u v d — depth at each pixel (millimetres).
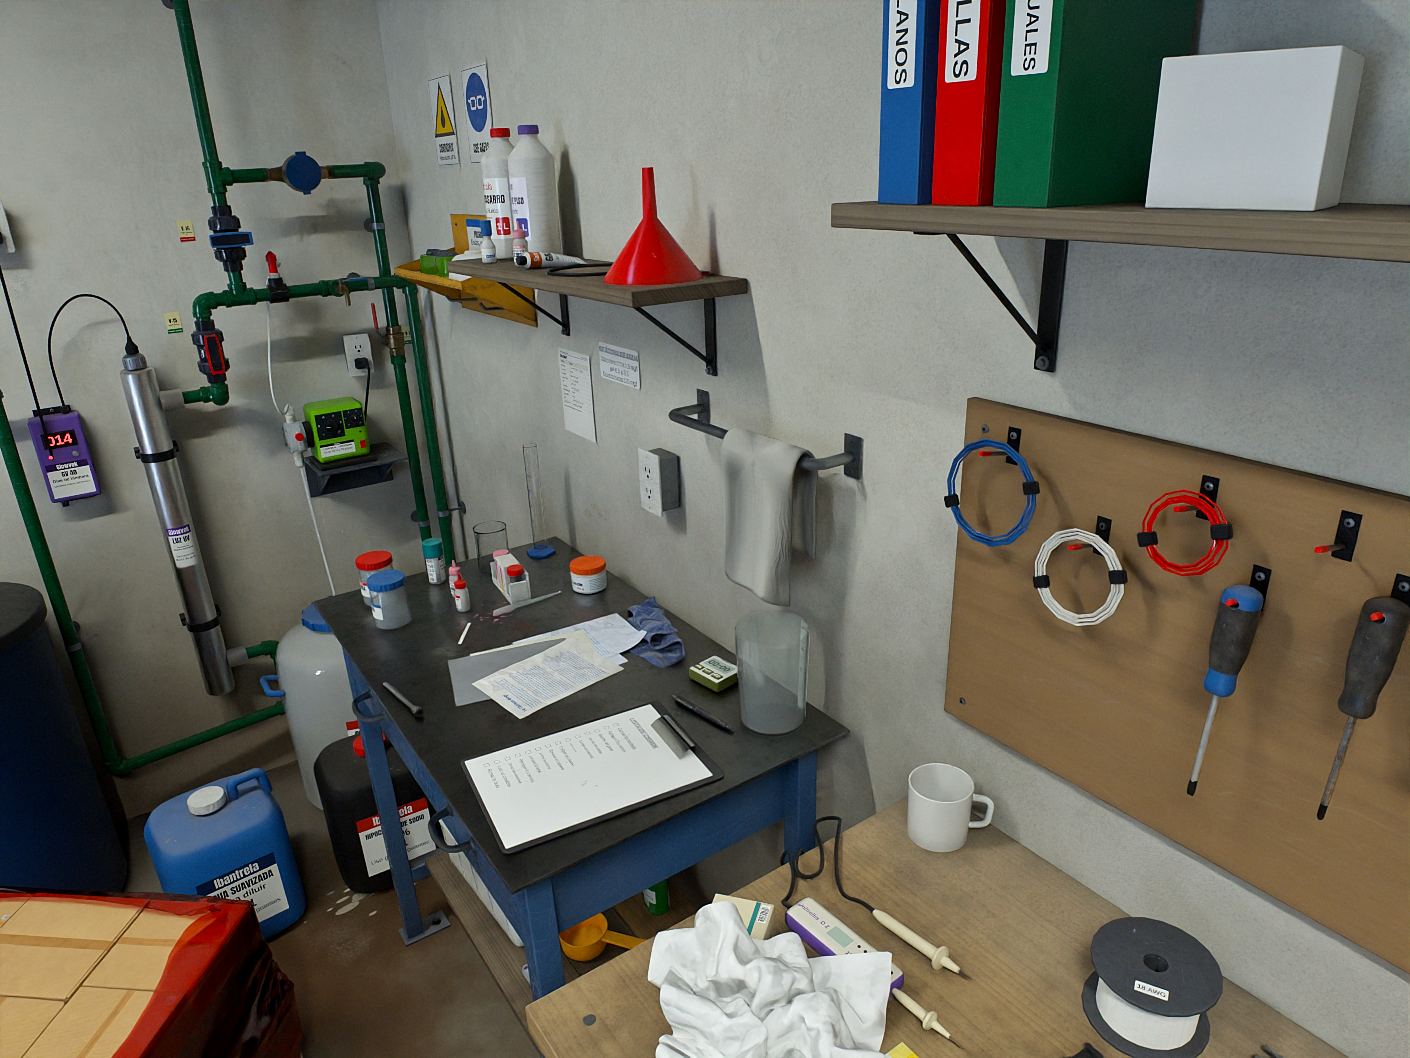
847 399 1230
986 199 738
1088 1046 875
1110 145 713
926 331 1087
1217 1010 914
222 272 2309
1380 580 728
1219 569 840
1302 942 874
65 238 2095
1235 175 609
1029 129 679
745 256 1335
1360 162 684
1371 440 725
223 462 2441
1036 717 1067
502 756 1325
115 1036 1375
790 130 1193
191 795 2079
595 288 1312
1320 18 681
